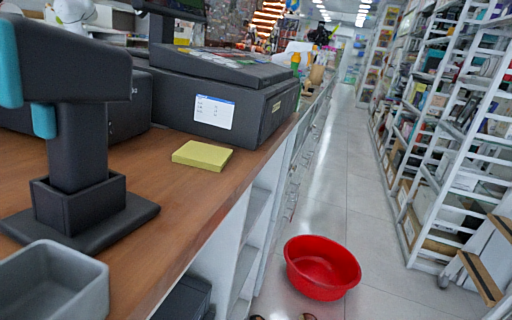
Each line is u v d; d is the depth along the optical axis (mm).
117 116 435
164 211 321
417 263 1742
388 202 2536
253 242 1118
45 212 247
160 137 528
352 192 2604
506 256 1546
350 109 6701
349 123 5277
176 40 1748
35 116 213
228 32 6895
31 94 174
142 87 475
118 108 432
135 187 357
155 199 340
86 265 192
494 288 1299
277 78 655
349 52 12389
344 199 2451
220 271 674
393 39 5818
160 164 427
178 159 440
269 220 1110
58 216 240
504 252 1543
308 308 1359
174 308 603
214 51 682
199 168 436
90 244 241
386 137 3432
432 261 1776
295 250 1635
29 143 420
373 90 6870
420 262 1747
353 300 1448
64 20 1560
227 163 470
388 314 1403
